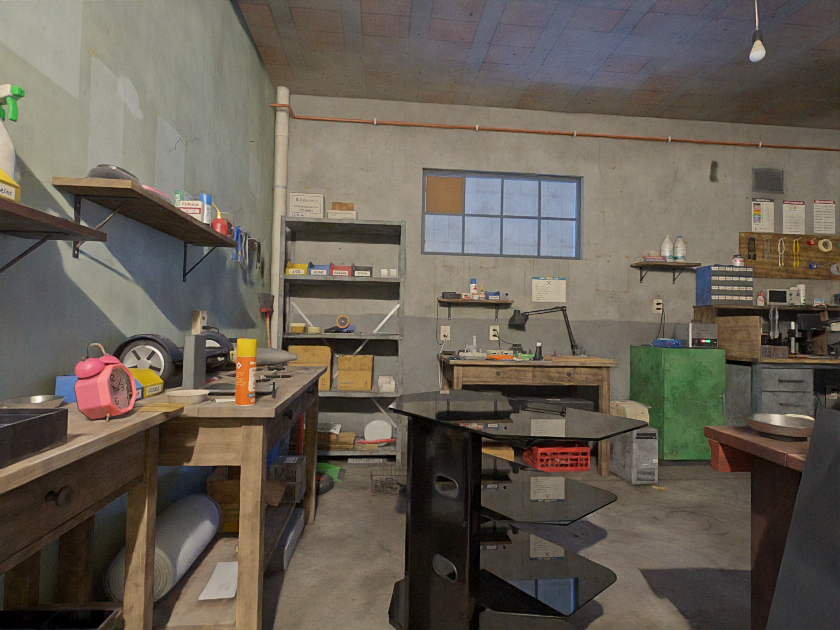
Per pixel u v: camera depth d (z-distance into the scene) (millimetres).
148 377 1357
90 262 1312
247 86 2776
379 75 3271
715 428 948
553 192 5290
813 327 3301
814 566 667
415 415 1329
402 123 3600
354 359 3240
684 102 3565
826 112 3677
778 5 2491
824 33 2714
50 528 717
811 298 3911
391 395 3167
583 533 2196
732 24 2652
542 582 1282
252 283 2984
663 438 3284
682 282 3810
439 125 3626
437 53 2993
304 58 3081
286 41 2899
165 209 1383
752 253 3856
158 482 1754
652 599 1667
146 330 1637
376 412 3555
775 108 3629
